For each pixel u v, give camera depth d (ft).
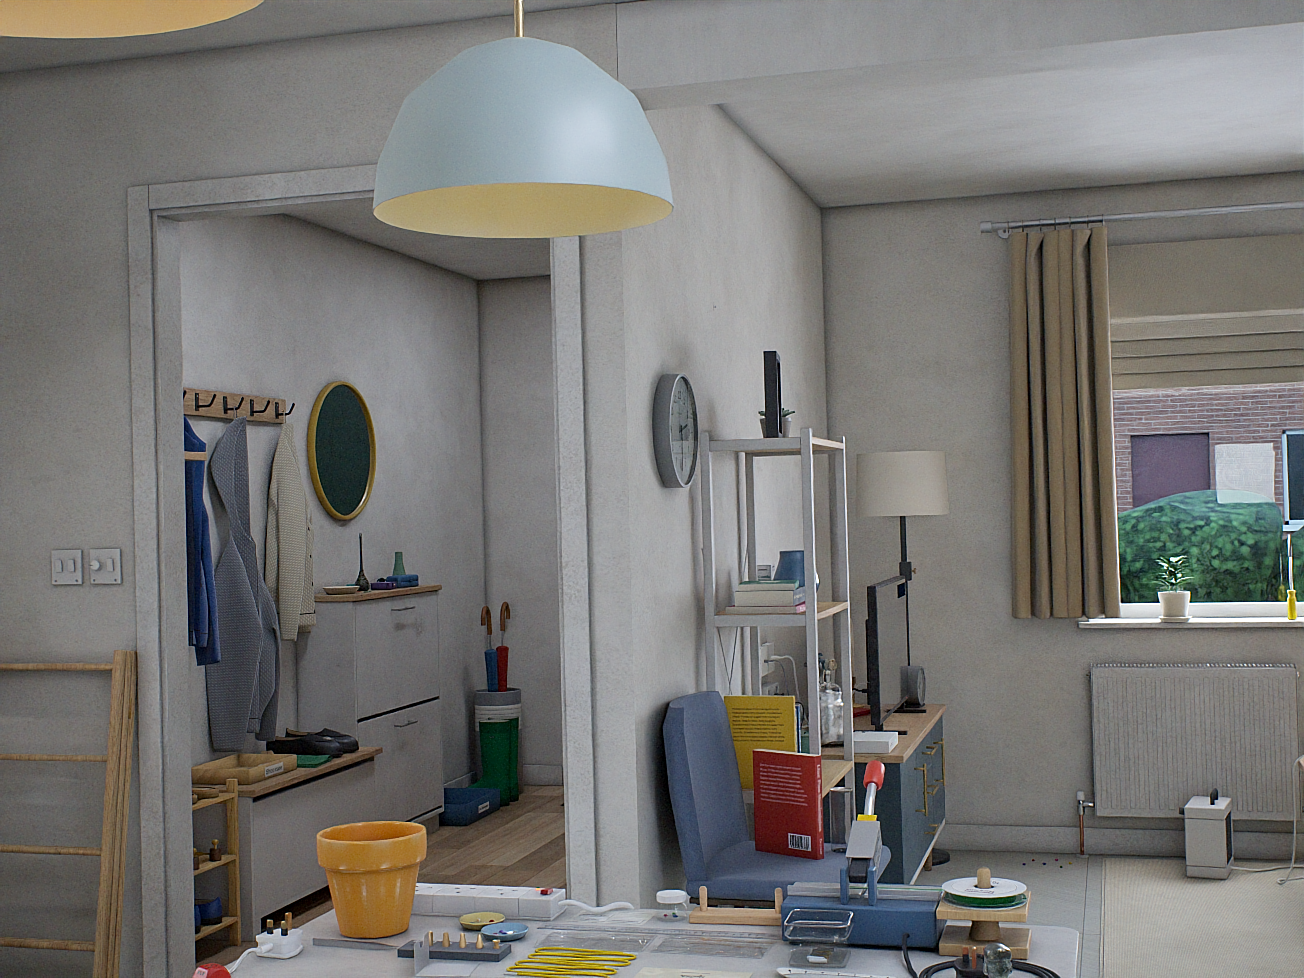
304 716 19.883
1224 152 17.918
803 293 19.215
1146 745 19.181
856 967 6.237
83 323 13.291
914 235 20.286
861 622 20.412
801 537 18.604
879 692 16.504
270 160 12.845
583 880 12.029
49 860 13.322
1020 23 11.283
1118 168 18.629
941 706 18.966
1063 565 19.348
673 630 13.107
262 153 12.865
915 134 16.642
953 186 19.423
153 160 13.131
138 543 13.077
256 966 6.480
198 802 15.911
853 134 16.566
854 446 20.461
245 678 17.959
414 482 23.464
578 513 12.070
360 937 6.886
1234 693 18.913
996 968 4.646
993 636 19.970
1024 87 14.873
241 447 18.296
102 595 13.215
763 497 16.649
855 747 15.582
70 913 13.263
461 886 7.366
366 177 12.568
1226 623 19.153
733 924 6.930
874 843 6.647
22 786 13.400
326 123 12.716
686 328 13.819
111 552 13.162
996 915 6.262
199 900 16.333
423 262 24.020
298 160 12.778
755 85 12.021
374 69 12.610
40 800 13.352
